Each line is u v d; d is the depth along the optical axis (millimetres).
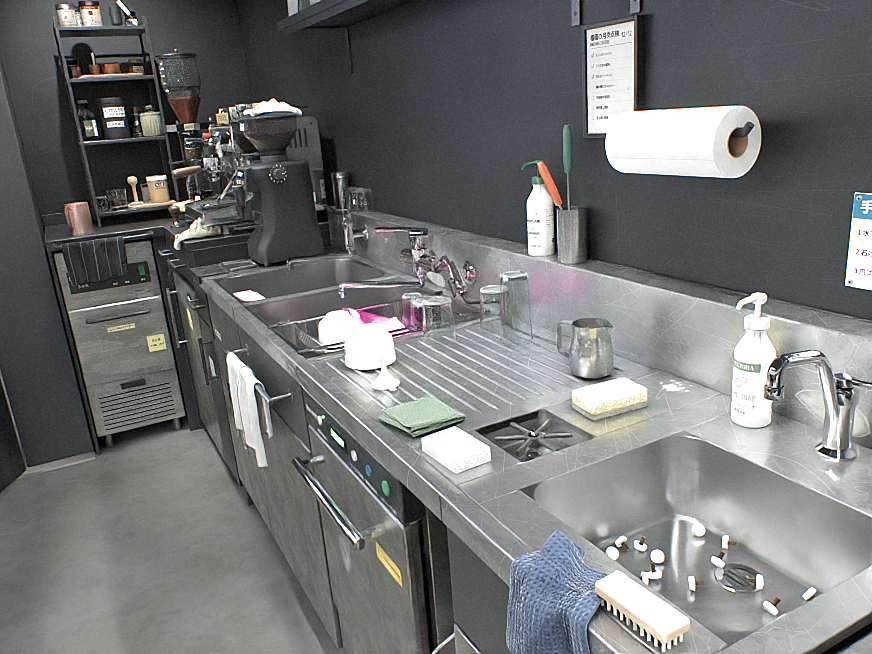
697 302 1161
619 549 982
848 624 646
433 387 1279
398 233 2154
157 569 2243
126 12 2982
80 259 2797
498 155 1712
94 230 2939
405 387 1289
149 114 3063
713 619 839
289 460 1706
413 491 1002
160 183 3162
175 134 3448
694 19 1135
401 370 1375
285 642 1888
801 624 650
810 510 870
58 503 2695
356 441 1205
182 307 2950
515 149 1644
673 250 1277
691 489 1030
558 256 1476
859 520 816
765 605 837
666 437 1023
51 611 2083
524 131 1599
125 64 3278
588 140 1417
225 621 1985
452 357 1413
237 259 2584
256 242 2439
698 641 640
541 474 946
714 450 992
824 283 1032
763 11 1028
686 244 1247
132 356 3044
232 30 3459
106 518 2564
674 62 1188
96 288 2932
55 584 2208
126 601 2102
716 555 953
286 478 1782
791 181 1044
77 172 3289
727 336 1121
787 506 898
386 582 1220
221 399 2503
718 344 1140
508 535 818
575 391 1124
